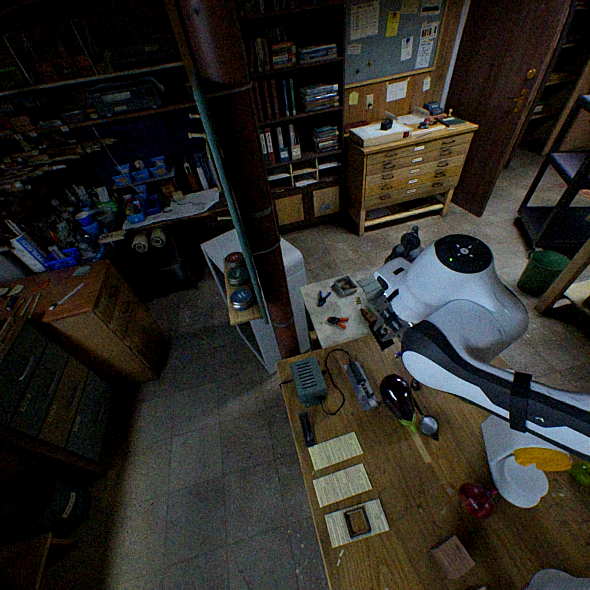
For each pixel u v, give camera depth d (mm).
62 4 1845
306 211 2972
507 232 2736
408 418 858
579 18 3205
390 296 508
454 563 620
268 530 1386
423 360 362
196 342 2244
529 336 1945
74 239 1726
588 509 714
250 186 652
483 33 2352
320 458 852
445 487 773
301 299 1642
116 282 1778
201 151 2252
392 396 861
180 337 2298
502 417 317
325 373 1009
